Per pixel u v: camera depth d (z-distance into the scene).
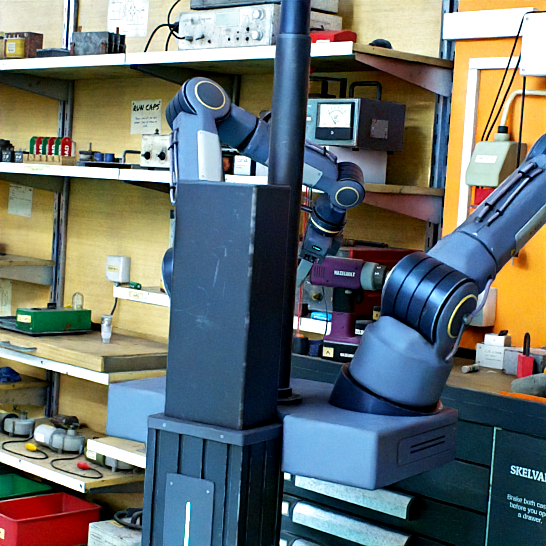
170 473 1.704
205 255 1.682
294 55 1.777
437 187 3.018
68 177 4.138
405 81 3.102
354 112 2.806
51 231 4.219
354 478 1.651
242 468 1.644
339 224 2.310
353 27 3.225
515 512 2.056
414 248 3.086
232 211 1.655
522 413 2.041
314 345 2.548
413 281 1.752
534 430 2.024
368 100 2.820
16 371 4.200
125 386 1.870
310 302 2.910
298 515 2.384
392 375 1.757
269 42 2.982
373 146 2.848
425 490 2.195
